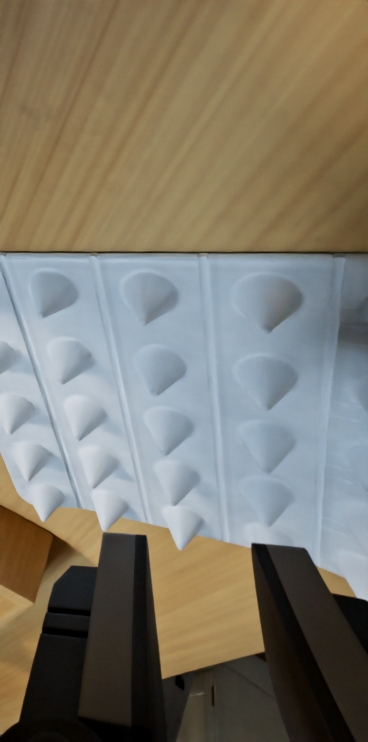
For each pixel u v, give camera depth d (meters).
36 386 0.178
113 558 0.082
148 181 0.121
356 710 0.058
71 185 0.129
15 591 0.226
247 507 0.178
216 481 0.176
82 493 0.210
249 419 0.153
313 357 0.133
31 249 0.146
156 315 0.131
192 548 0.211
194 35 0.101
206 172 0.116
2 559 0.232
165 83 0.107
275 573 0.076
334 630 0.067
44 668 0.068
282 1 0.093
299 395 0.141
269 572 0.076
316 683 0.060
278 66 0.099
